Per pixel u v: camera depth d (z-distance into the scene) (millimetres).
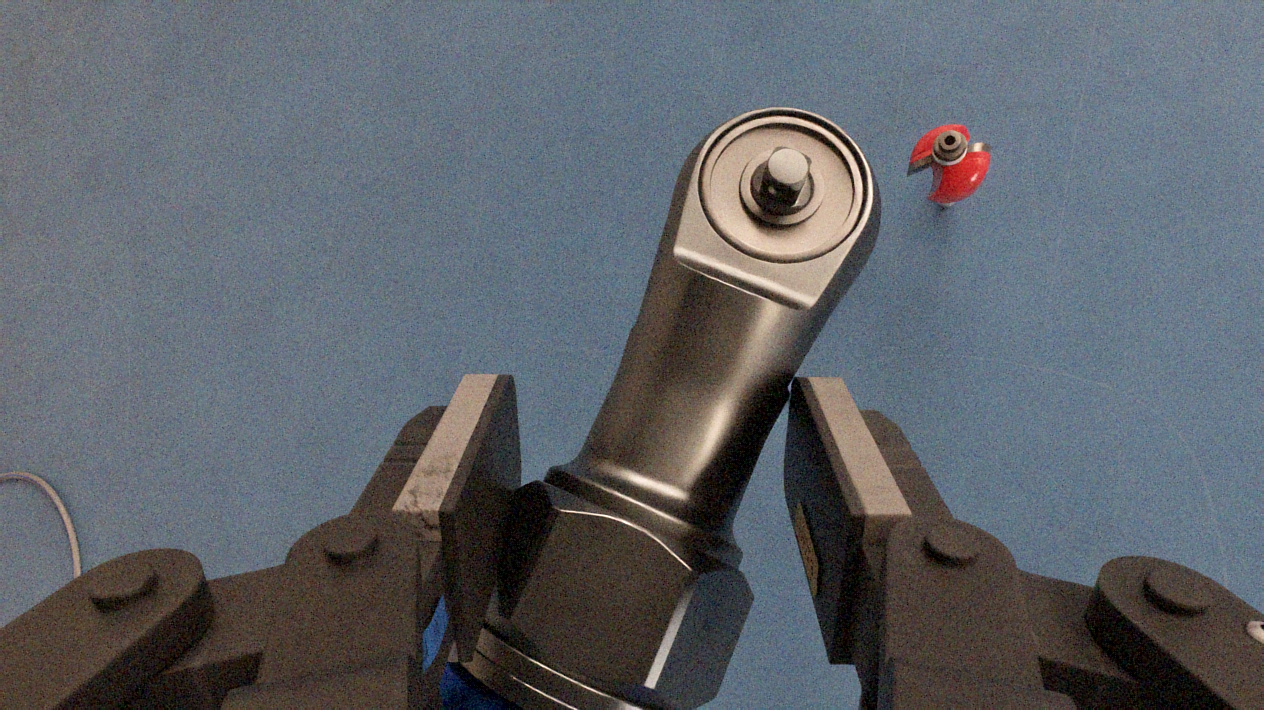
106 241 420
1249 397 227
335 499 344
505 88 335
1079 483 240
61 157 442
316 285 362
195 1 415
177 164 406
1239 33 238
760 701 267
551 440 308
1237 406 227
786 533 270
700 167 117
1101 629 68
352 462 342
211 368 380
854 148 117
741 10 299
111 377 406
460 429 95
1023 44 260
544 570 94
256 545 357
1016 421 248
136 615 64
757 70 294
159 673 65
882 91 276
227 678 67
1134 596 67
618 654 92
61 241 433
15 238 449
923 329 262
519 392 316
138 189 415
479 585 92
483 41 342
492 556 100
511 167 330
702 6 305
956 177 222
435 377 331
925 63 271
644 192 305
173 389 388
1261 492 223
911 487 91
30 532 415
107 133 430
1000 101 261
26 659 60
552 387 310
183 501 377
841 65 282
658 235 301
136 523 387
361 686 51
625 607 93
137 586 65
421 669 64
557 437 307
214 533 367
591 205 313
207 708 67
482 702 91
